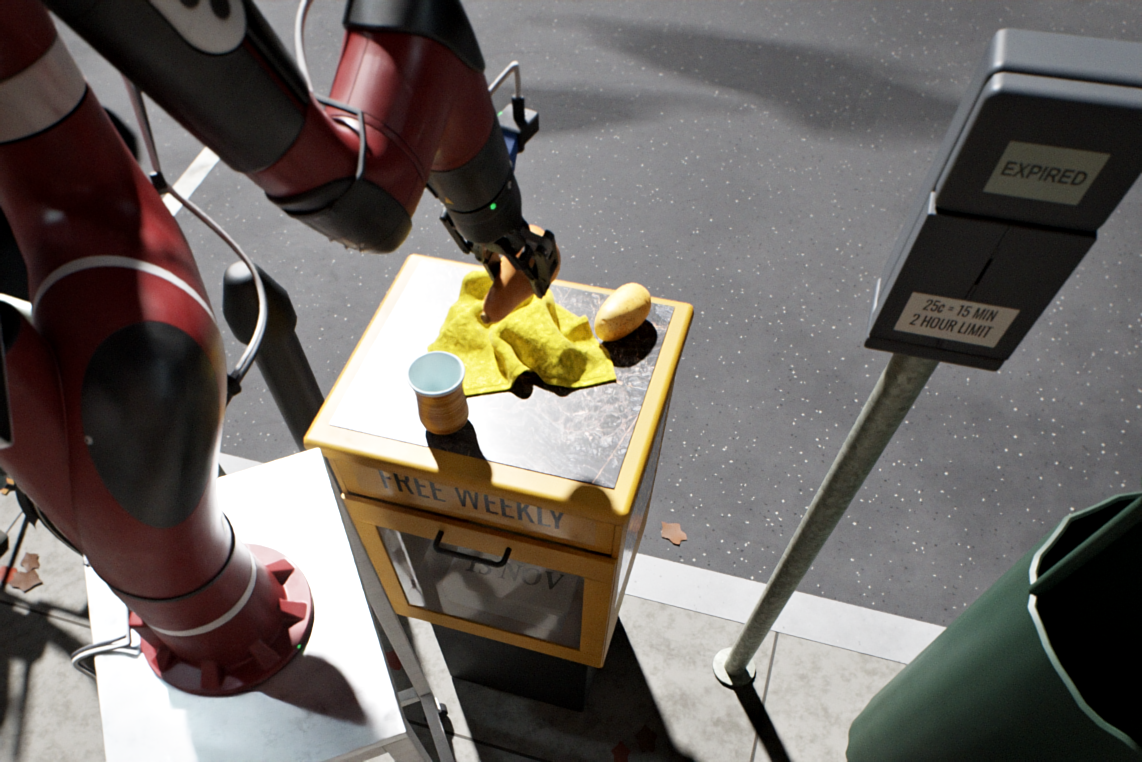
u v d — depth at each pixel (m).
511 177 0.639
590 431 0.952
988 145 0.642
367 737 0.741
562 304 1.056
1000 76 0.614
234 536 0.676
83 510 0.538
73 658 0.802
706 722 1.808
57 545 2.113
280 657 0.772
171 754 0.741
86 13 0.344
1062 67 0.615
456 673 1.842
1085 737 0.976
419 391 0.871
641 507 1.234
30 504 1.677
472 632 1.427
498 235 0.674
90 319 0.471
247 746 0.742
